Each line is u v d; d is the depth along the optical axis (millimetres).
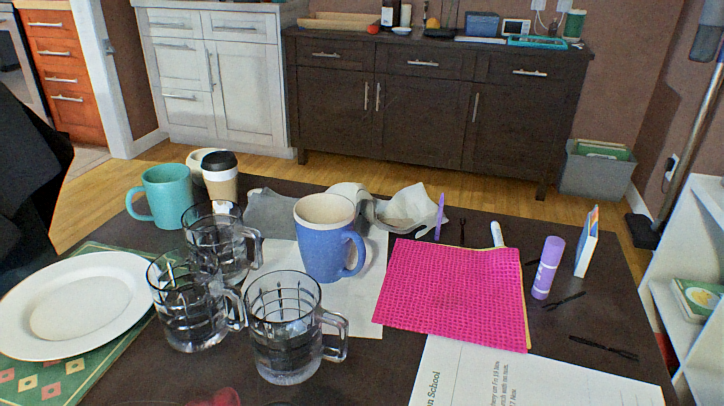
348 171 2651
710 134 1670
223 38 2414
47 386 485
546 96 2077
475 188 2495
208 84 2586
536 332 578
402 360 537
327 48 2274
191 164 861
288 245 736
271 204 834
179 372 514
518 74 2071
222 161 765
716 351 963
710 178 1099
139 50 2685
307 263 635
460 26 2434
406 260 699
